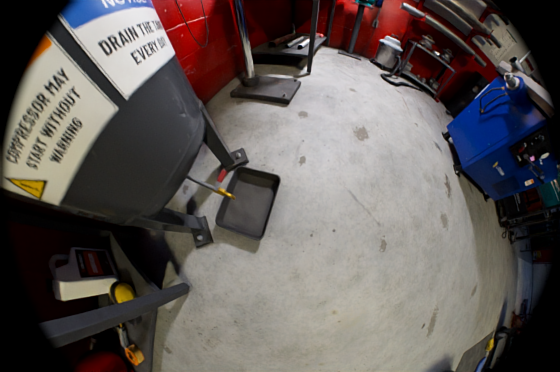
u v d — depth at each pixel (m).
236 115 0.735
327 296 0.406
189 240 0.486
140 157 0.149
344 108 0.756
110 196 0.117
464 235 0.407
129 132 0.114
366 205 0.533
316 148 0.635
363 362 0.234
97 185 0.088
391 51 0.866
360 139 0.661
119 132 0.098
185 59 0.451
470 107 0.346
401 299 0.355
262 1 0.540
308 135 0.665
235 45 0.711
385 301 0.366
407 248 0.447
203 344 0.293
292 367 0.261
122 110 0.089
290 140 0.654
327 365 0.255
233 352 0.292
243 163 0.599
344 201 0.542
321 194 0.555
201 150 0.649
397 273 0.410
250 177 0.582
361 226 0.502
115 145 0.099
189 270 0.437
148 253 0.445
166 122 0.179
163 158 0.199
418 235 0.463
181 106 0.208
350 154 0.624
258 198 0.548
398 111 0.796
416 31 0.535
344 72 0.993
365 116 0.736
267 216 0.521
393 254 0.446
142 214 0.202
